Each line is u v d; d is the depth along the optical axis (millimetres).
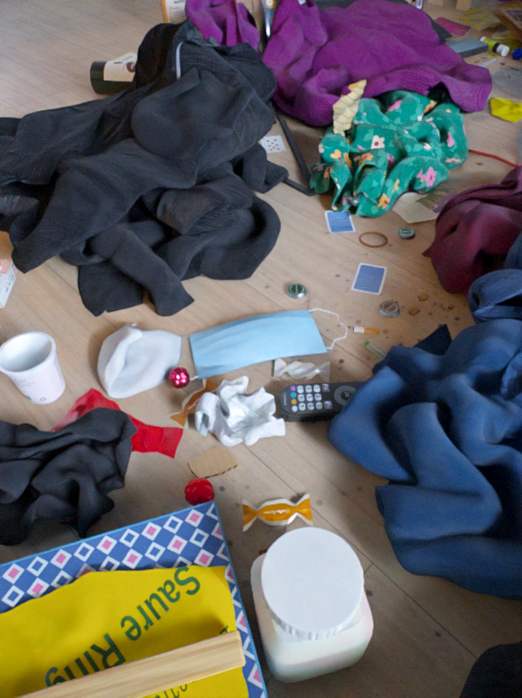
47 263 834
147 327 727
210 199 755
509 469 502
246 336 673
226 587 419
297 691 429
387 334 704
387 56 1280
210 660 364
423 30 1327
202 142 775
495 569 433
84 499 508
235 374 664
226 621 400
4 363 610
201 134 775
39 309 759
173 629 396
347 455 543
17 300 774
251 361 658
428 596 476
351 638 381
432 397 564
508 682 391
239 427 585
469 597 475
